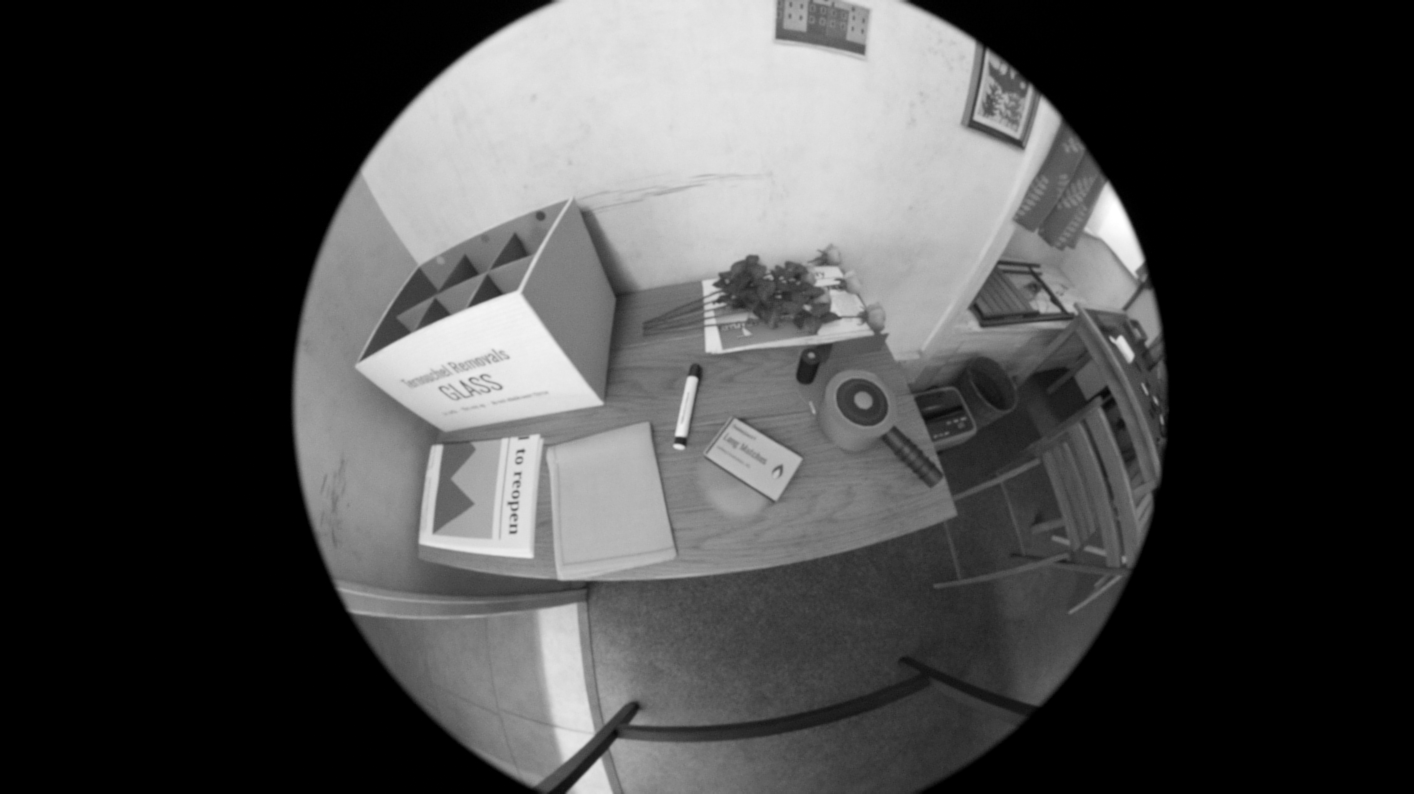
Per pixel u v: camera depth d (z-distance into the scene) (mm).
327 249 147
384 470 302
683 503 369
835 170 418
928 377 1130
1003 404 956
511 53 156
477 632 762
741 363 476
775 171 418
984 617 730
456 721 469
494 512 360
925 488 357
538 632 801
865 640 773
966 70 201
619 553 333
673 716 664
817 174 425
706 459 398
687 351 493
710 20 191
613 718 557
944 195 445
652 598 891
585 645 789
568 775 244
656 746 591
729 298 495
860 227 525
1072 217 329
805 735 604
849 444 375
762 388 450
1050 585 712
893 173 416
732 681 735
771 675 740
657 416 434
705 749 590
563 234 341
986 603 758
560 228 331
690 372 450
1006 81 181
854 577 893
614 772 500
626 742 591
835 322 491
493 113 230
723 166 404
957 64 197
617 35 189
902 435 356
